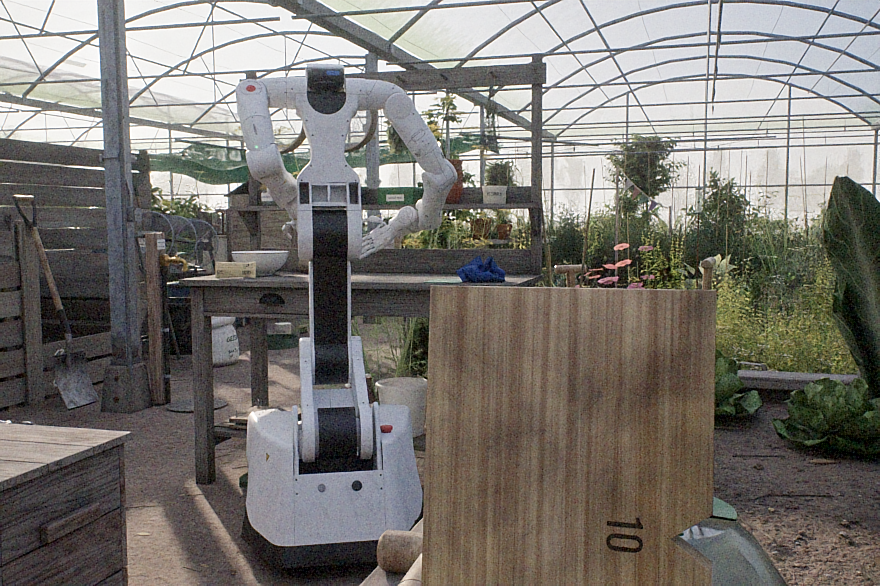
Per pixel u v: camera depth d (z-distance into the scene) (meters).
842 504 1.064
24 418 4.538
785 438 1.321
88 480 1.950
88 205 6.760
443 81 3.469
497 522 0.369
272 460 2.538
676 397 0.351
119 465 2.054
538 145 3.404
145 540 2.797
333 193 2.783
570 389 0.363
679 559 0.348
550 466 0.363
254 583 2.460
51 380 5.039
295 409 2.551
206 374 3.343
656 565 0.350
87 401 4.880
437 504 0.376
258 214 3.781
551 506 0.363
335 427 2.496
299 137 3.593
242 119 2.610
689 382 0.349
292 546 2.427
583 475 0.360
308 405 2.583
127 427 4.320
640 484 0.353
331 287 2.775
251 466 2.697
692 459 0.348
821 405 1.296
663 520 0.350
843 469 1.213
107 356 5.573
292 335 7.175
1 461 1.833
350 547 2.452
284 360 6.328
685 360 0.350
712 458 0.346
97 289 5.808
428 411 0.379
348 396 2.797
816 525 0.988
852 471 1.210
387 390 3.257
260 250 3.789
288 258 3.755
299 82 2.733
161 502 3.171
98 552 1.990
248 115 2.599
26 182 6.146
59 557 1.870
